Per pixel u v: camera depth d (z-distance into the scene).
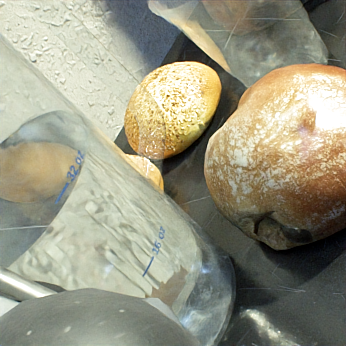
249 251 0.445
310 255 0.414
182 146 0.532
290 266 0.419
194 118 0.527
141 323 0.060
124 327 0.059
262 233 0.425
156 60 0.691
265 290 0.419
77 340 0.057
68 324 0.058
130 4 0.672
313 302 0.394
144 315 0.061
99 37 0.653
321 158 0.386
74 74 0.639
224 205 0.425
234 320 0.420
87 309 0.060
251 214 0.412
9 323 0.060
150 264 0.381
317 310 0.390
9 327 0.060
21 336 0.058
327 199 0.388
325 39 0.519
